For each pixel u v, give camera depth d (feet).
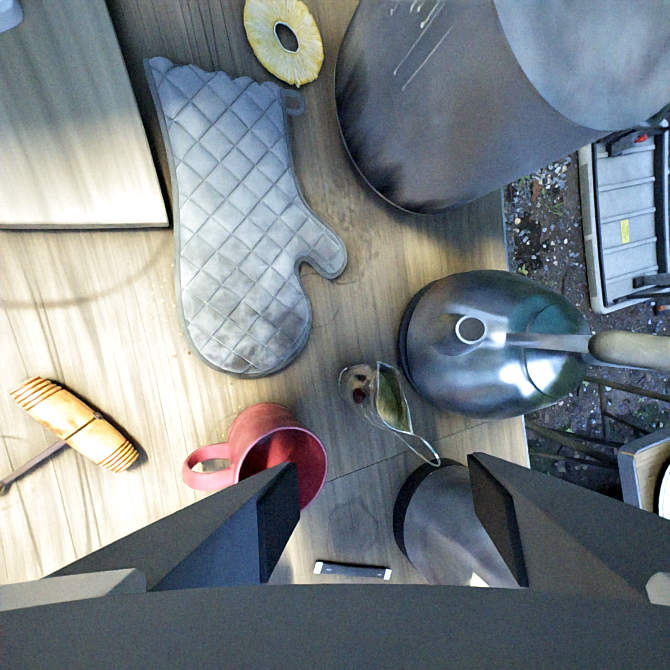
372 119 1.038
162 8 1.045
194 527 0.219
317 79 1.238
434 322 1.193
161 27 1.044
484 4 0.680
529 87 0.724
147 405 1.051
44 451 0.923
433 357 1.221
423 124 0.922
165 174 1.051
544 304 1.106
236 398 1.158
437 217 1.484
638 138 5.389
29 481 0.954
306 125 1.226
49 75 0.900
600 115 0.792
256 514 0.273
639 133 5.739
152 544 0.203
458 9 0.716
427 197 1.190
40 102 0.893
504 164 0.953
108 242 0.998
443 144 0.938
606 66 0.764
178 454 1.092
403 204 1.274
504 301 1.118
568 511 0.201
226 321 1.050
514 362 1.069
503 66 0.720
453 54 0.763
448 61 0.779
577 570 0.174
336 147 1.277
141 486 1.055
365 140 1.111
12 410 0.933
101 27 0.940
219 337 1.043
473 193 1.153
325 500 1.311
